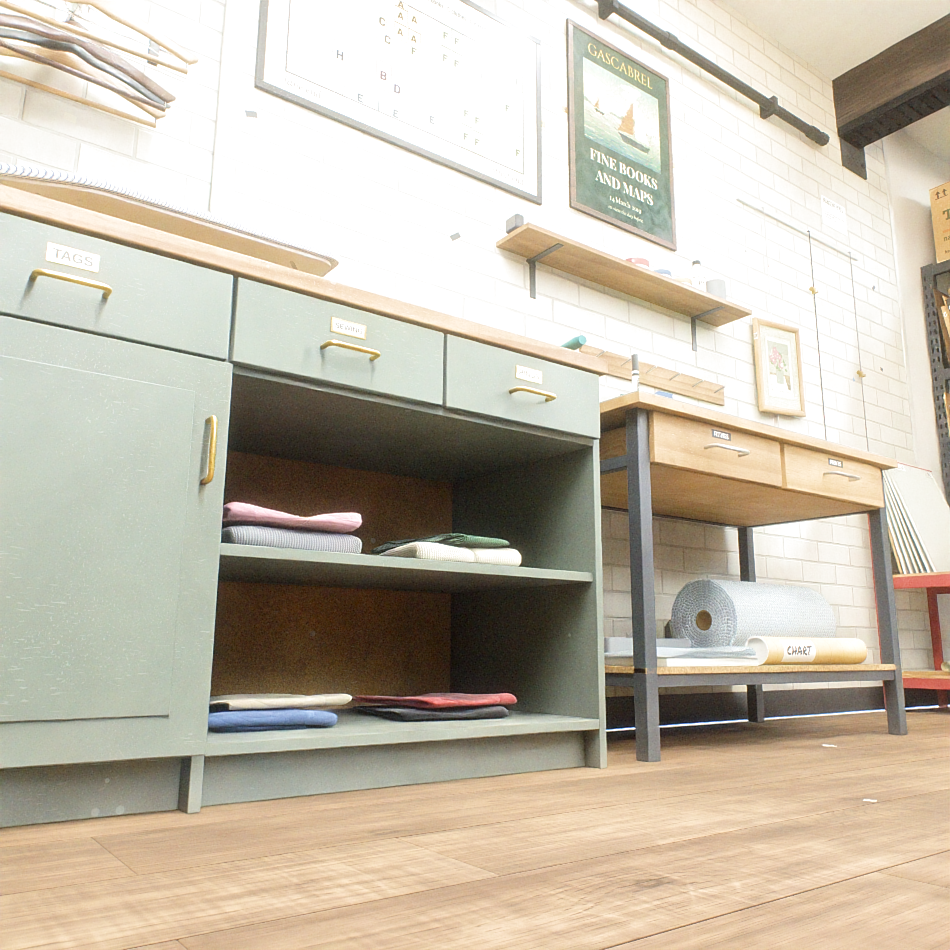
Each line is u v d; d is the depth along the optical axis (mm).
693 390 3071
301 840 1077
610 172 2992
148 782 1255
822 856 1013
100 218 1279
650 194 3112
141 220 1461
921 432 4130
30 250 1217
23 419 1171
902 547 3485
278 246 1557
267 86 2196
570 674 1844
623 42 3182
